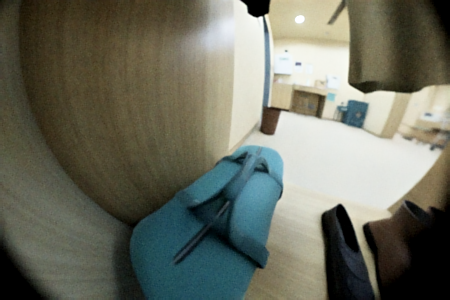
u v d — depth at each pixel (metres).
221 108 0.367
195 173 0.320
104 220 0.058
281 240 0.105
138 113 0.143
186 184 0.289
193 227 0.083
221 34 0.267
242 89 0.559
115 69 0.092
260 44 0.809
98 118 0.085
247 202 0.125
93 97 0.074
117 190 0.107
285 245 0.089
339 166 0.312
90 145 0.075
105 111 0.093
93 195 0.066
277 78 2.455
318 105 1.773
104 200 0.081
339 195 0.163
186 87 0.221
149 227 0.071
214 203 0.128
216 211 0.112
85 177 0.062
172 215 0.101
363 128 0.762
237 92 0.508
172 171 0.232
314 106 1.765
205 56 0.242
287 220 0.154
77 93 0.053
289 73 2.033
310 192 0.218
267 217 0.100
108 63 0.080
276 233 0.128
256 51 0.704
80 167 0.058
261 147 0.294
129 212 0.120
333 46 1.034
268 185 0.158
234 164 0.236
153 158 0.181
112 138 0.107
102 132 0.092
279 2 0.790
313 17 0.759
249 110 0.763
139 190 0.150
